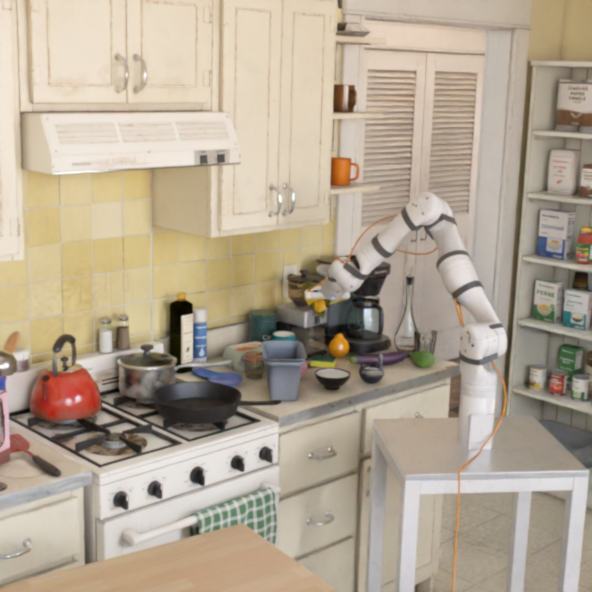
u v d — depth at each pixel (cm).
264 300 366.8
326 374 321.5
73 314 311.7
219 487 279.2
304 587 198.7
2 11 245.0
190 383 304.0
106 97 269.3
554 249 457.2
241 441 283.5
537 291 467.8
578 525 256.8
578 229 471.6
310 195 328.5
